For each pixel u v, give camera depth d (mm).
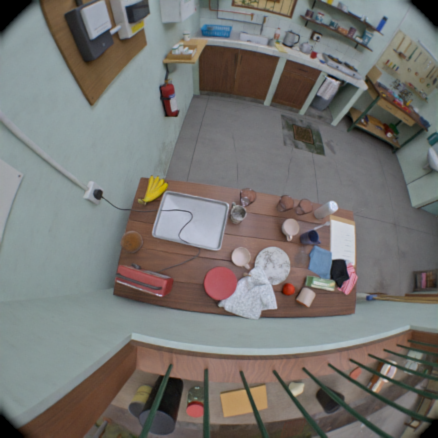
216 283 740
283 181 1868
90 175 645
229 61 1629
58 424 71
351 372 482
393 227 1869
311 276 827
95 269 759
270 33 1484
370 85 1635
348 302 834
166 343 419
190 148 1890
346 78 1474
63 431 70
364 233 1789
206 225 894
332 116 2232
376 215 1886
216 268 758
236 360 392
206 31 1451
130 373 319
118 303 665
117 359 288
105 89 570
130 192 1063
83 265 662
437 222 2061
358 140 2271
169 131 1592
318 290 845
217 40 1374
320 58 1505
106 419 959
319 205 989
